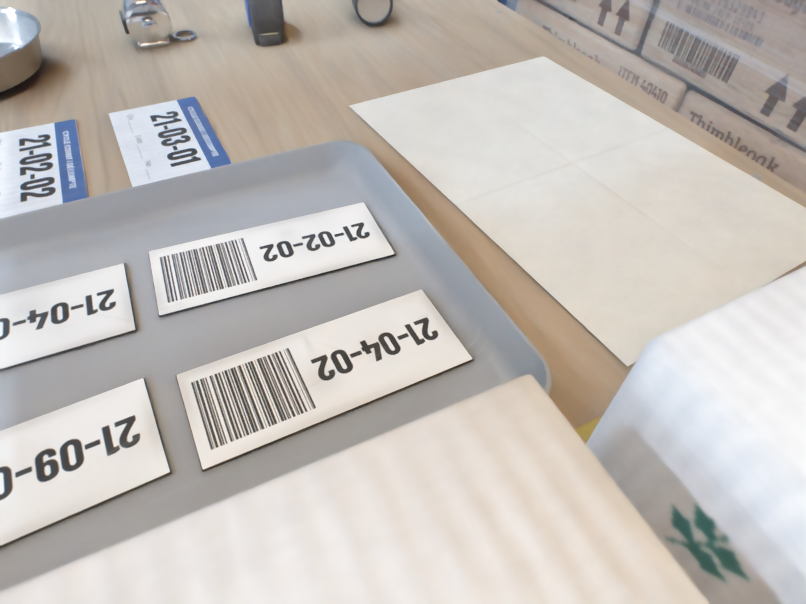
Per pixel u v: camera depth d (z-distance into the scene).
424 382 0.292
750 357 0.111
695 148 0.466
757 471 0.101
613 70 0.847
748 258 0.370
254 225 0.375
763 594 0.108
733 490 0.107
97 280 0.331
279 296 0.330
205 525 0.085
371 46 0.590
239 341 0.306
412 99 0.507
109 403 0.274
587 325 0.324
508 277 0.353
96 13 0.630
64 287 0.326
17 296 0.320
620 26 0.811
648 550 0.084
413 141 0.457
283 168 0.402
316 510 0.087
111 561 0.080
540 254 0.366
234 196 0.392
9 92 0.497
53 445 0.257
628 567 0.082
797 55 0.609
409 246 0.362
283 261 0.348
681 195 0.418
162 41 0.569
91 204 0.356
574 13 0.882
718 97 0.710
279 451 0.262
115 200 0.361
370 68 0.553
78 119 0.468
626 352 0.311
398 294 0.335
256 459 0.258
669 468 0.122
